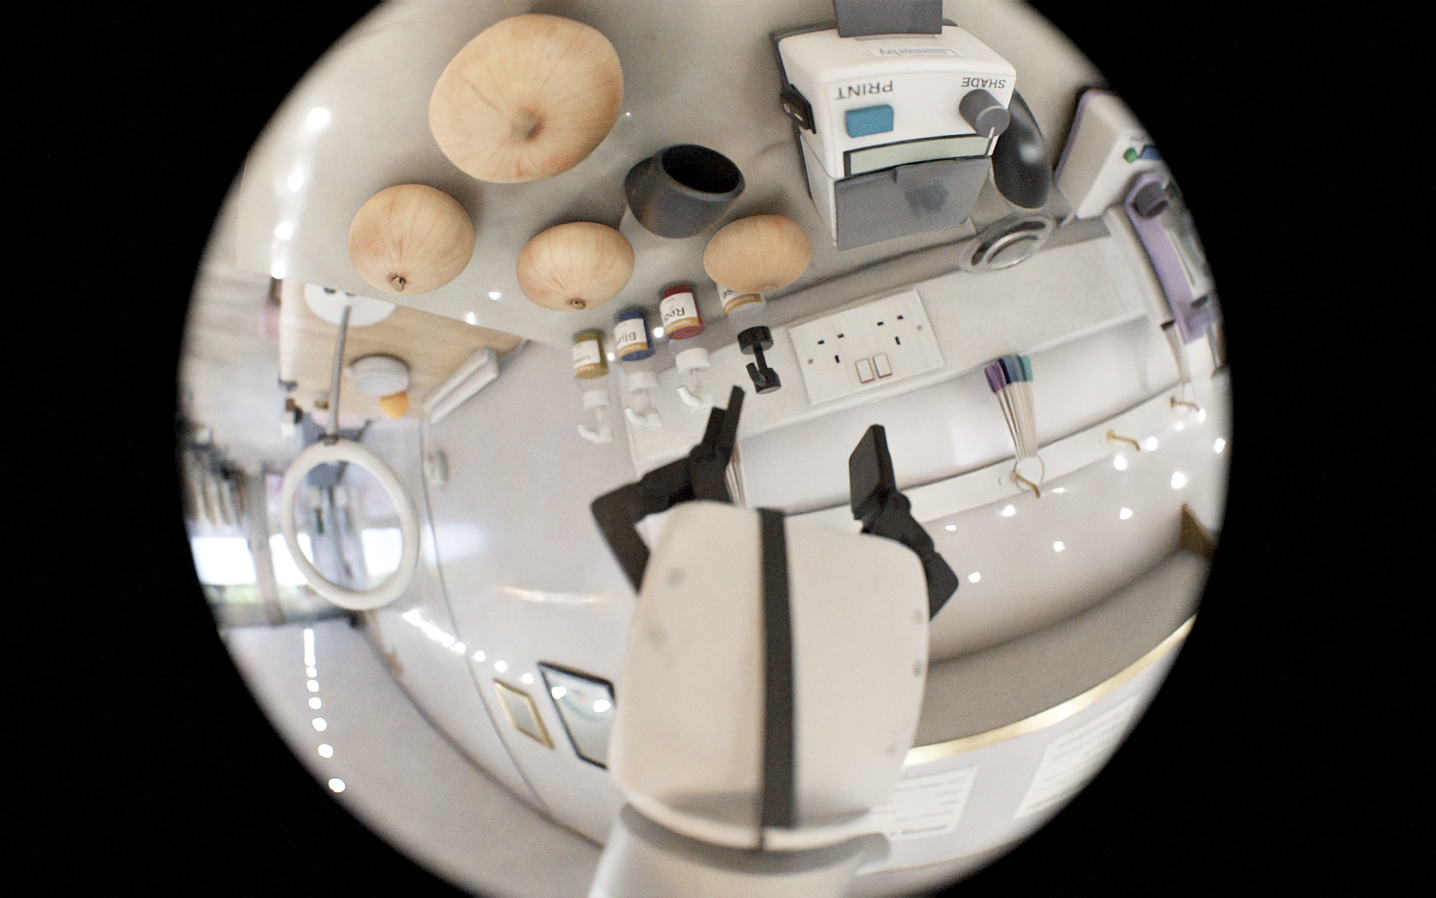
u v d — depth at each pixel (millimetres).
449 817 496
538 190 185
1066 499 253
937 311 301
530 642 658
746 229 229
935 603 109
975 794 205
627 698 71
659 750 60
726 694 71
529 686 670
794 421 379
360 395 611
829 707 69
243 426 1224
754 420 385
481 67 63
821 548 107
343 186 98
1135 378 200
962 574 309
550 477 627
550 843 540
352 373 470
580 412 599
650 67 118
